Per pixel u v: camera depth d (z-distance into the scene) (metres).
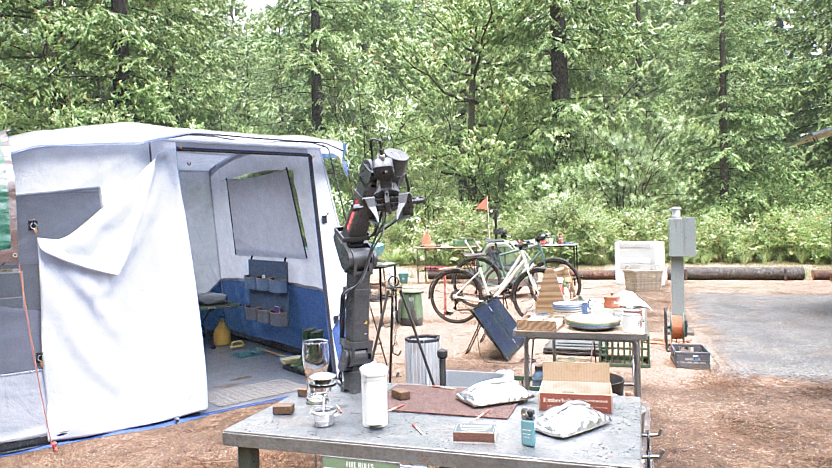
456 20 17.547
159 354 4.190
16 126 15.107
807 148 17.176
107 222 4.077
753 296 9.671
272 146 4.968
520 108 16.369
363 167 1.654
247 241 6.547
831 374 4.923
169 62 16.589
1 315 3.763
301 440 1.430
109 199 4.204
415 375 3.253
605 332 2.977
